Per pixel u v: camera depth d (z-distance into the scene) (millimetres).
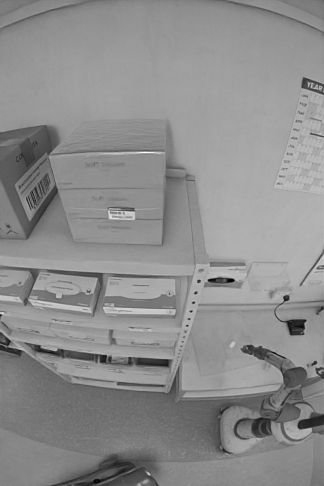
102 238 523
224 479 1177
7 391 1672
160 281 778
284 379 776
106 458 1347
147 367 1185
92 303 733
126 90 584
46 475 1132
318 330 1267
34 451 1293
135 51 500
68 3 358
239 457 1319
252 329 1317
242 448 1216
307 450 1218
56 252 512
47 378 1830
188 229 570
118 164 388
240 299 1352
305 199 812
